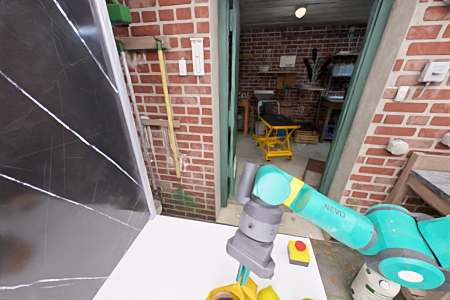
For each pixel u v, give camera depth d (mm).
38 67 382
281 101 3832
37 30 376
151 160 1598
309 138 3473
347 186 1296
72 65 452
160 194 1768
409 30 859
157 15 1069
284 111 3646
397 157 1132
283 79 3664
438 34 846
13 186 357
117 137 621
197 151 1442
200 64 1122
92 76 509
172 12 1042
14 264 369
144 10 1073
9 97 341
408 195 1222
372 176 1220
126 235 709
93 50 506
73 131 468
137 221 774
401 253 285
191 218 1815
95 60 514
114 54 556
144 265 668
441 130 1013
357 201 1329
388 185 1226
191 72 1175
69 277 488
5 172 344
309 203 348
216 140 1460
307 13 2506
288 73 3683
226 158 1675
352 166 1234
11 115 346
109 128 584
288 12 2450
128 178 694
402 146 1040
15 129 353
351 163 1250
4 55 330
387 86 979
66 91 443
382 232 326
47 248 428
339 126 1335
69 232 478
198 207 1734
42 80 391
